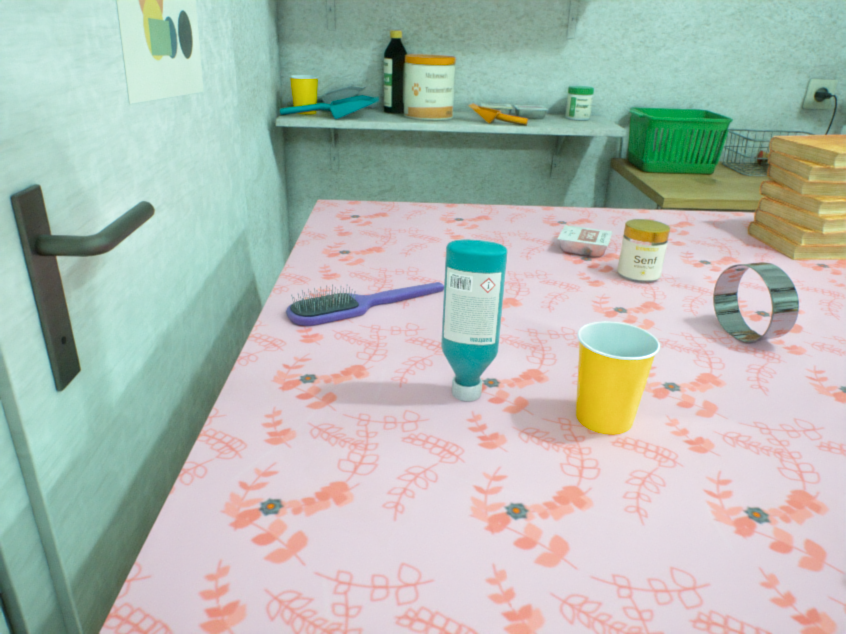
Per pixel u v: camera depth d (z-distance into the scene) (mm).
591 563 496
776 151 1168
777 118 1917
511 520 534
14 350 549
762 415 689
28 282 567
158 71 851
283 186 1909
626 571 490
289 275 993
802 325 895
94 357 692
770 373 771
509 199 2001
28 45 560
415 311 892
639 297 963
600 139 1930
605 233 1147
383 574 479
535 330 852
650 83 1866
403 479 576
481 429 648
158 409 878
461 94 1866
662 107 1895
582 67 1843
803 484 589
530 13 1780
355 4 1760
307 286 957
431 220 1272
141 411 821
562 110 1892
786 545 520
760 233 1230
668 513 548
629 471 597
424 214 1307
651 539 521
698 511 552
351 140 1913
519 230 1234
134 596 454
